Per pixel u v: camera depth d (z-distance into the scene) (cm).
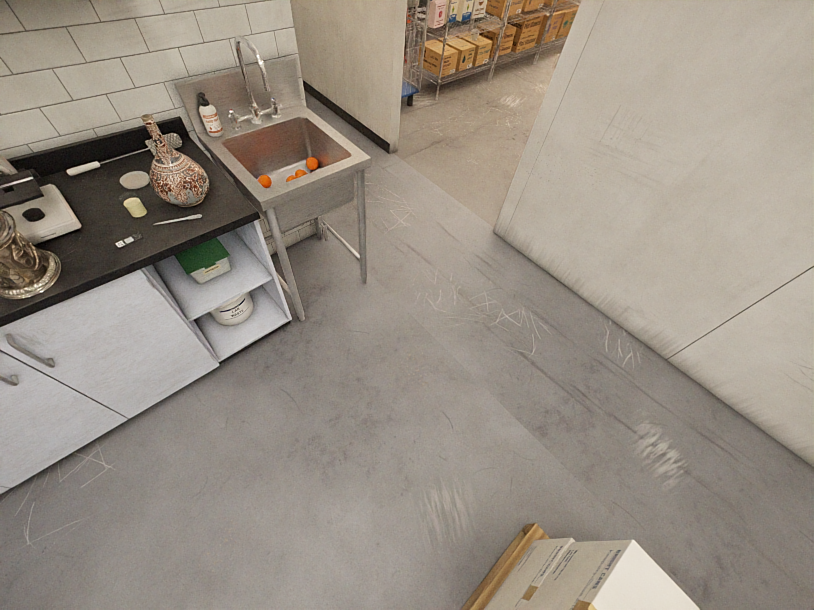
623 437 182.9
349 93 315.6
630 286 205.7
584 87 171.9
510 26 411.9
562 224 218.7
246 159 167.6
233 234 179.3
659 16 140.3
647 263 191.6
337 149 164.0
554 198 213.8
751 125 136.3
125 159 141.3
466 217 274.3
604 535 156.8
